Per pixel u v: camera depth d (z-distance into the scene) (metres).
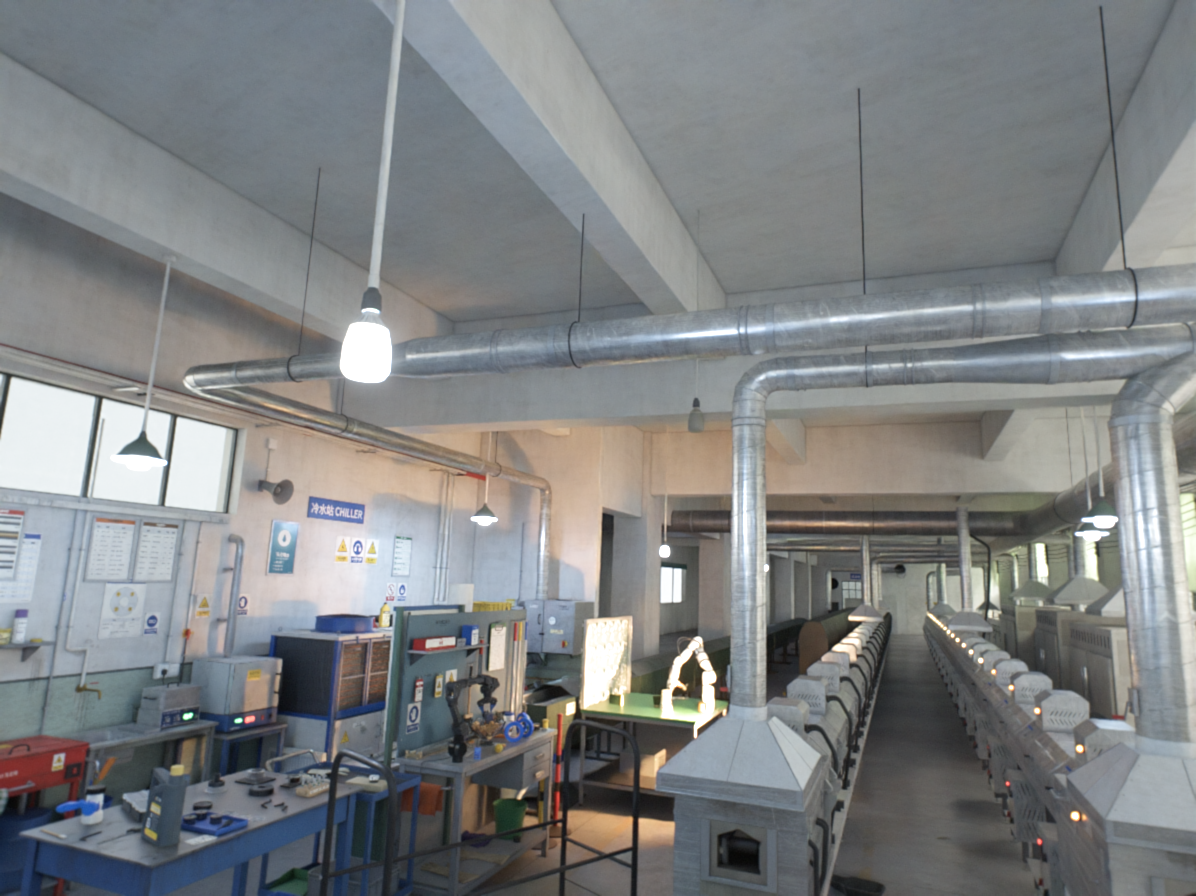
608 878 4.994
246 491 6.348
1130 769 2.600
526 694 6.770
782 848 2.876
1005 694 6.149
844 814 4.373
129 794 3.442
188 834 3.101
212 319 6.087
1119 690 7.763
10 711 4.621
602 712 6.619
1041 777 4.027
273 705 5.970
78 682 5.007
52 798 4.831
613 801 6.730
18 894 4.212
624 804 6.652
